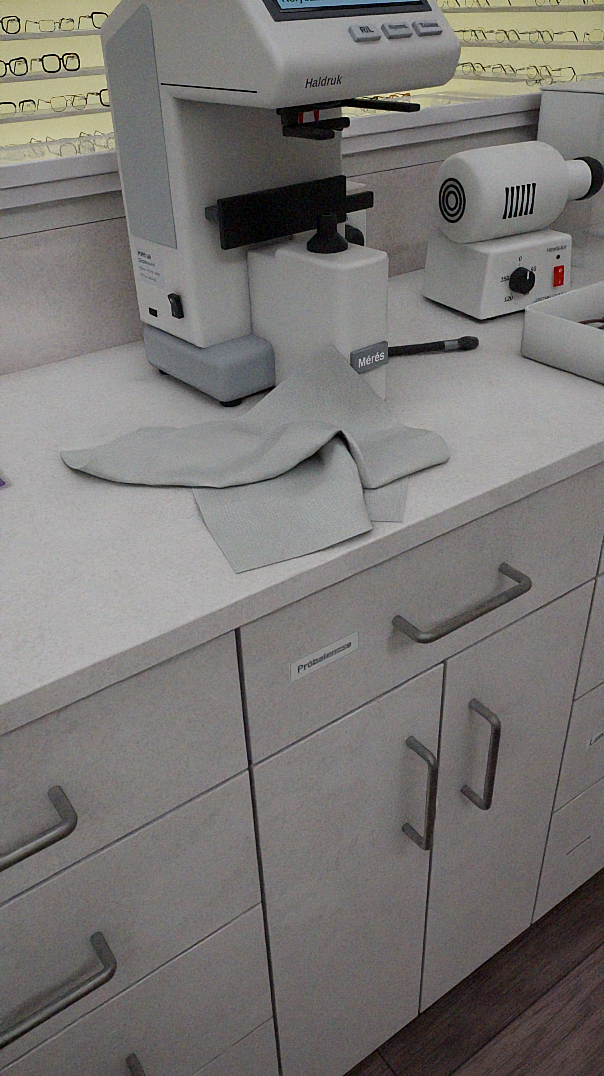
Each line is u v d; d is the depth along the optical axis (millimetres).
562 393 848
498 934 1173
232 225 768
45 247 917
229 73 643
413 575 709
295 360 824
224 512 665
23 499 709
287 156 808
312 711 709
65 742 566
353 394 789
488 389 863
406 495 690
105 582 603
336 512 646
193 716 627
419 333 1010
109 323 997
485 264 993
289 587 605
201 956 770
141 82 736
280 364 846
